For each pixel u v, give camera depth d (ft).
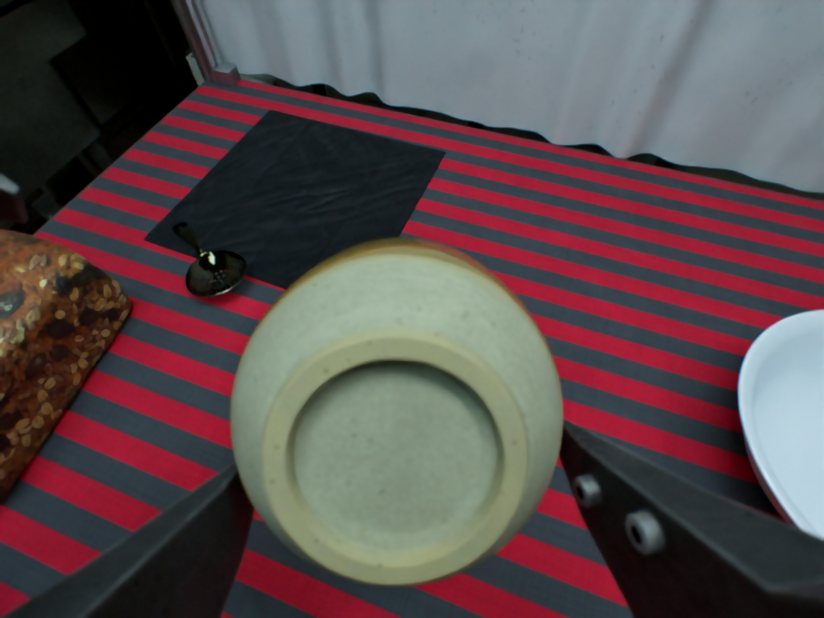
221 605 0.289
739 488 1.334
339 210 1.986
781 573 0.174
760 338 1.264
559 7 1.819
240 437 0.269
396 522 0.267
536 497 0.276
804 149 1.917
